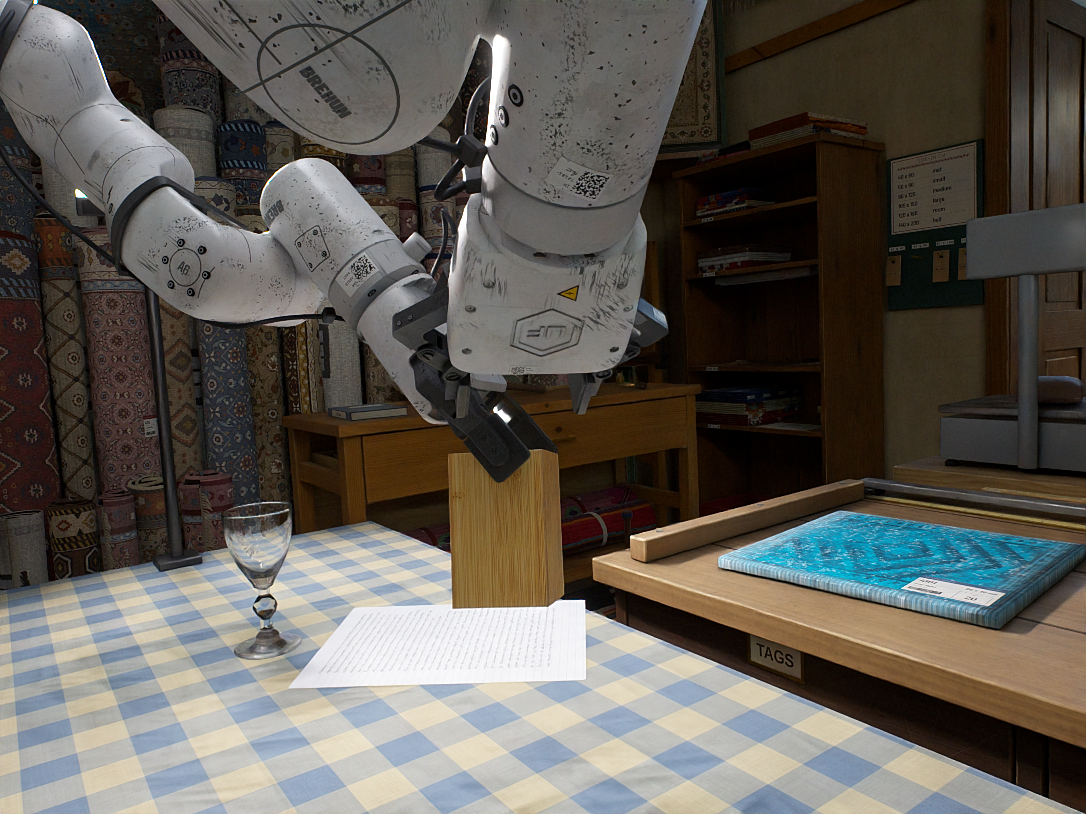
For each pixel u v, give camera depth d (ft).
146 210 1.926
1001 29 9.282
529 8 0.867
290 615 3.041
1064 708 1.841
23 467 6.068
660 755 1.902
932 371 10.394
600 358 1.442
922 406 10.549
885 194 10.688
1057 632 2.255
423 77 0.779
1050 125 10.050
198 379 7.408
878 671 2.225
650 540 3.136
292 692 2.357
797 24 11.530
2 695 2.443
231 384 6.954
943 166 9.970
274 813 1.746
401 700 2.267
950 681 2.058
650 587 2.970
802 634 2.425
